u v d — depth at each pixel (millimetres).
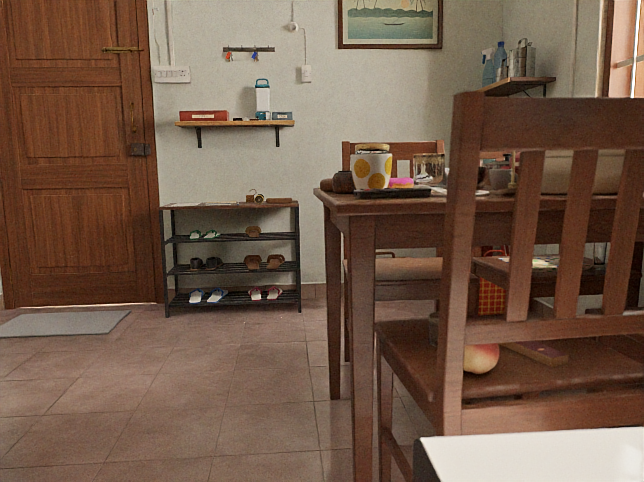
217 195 3009
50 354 2266
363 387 1101
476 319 1207
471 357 868
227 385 1909
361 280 1062
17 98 2863
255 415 1675
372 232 1047
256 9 2875
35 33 2815
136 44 2859
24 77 2841
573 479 562
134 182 2967
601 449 619
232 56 2902
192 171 2978
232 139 2969
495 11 2973
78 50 2844
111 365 2125
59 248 2993
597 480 559
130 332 2550
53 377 2013
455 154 708
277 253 3086
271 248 3079
